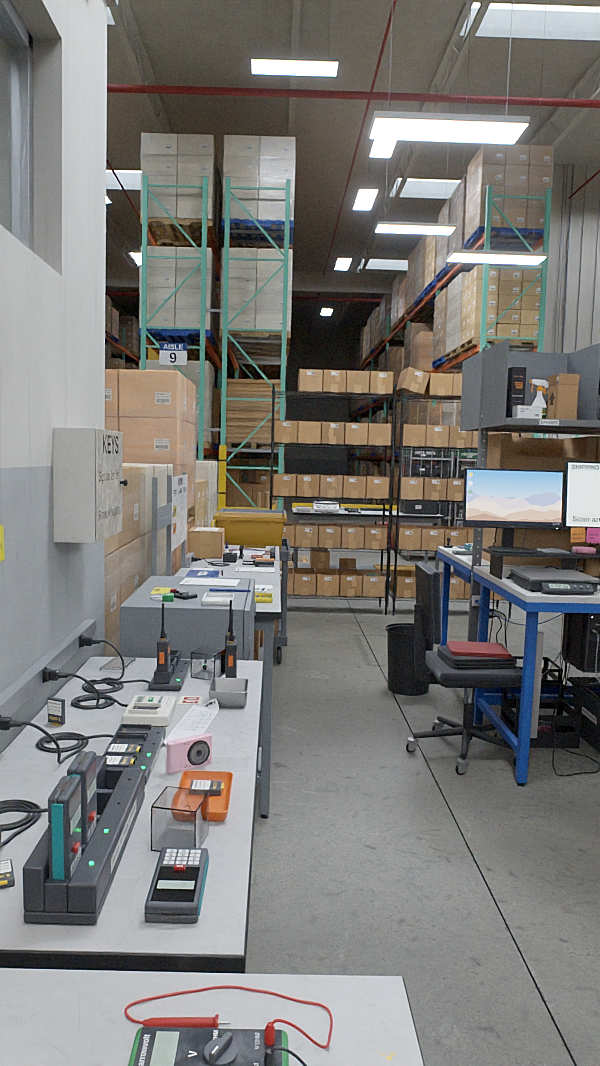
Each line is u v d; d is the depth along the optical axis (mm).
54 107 1897
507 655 3759
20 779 1435
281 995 870
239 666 2261
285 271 12193
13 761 1518
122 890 1078
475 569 4255
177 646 2387
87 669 2184
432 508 8900
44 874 985
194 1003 857
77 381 2131
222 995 871
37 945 950
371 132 5971
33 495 1769
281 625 5486
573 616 3650
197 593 2627
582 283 16041
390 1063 778
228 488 14524
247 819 1303
